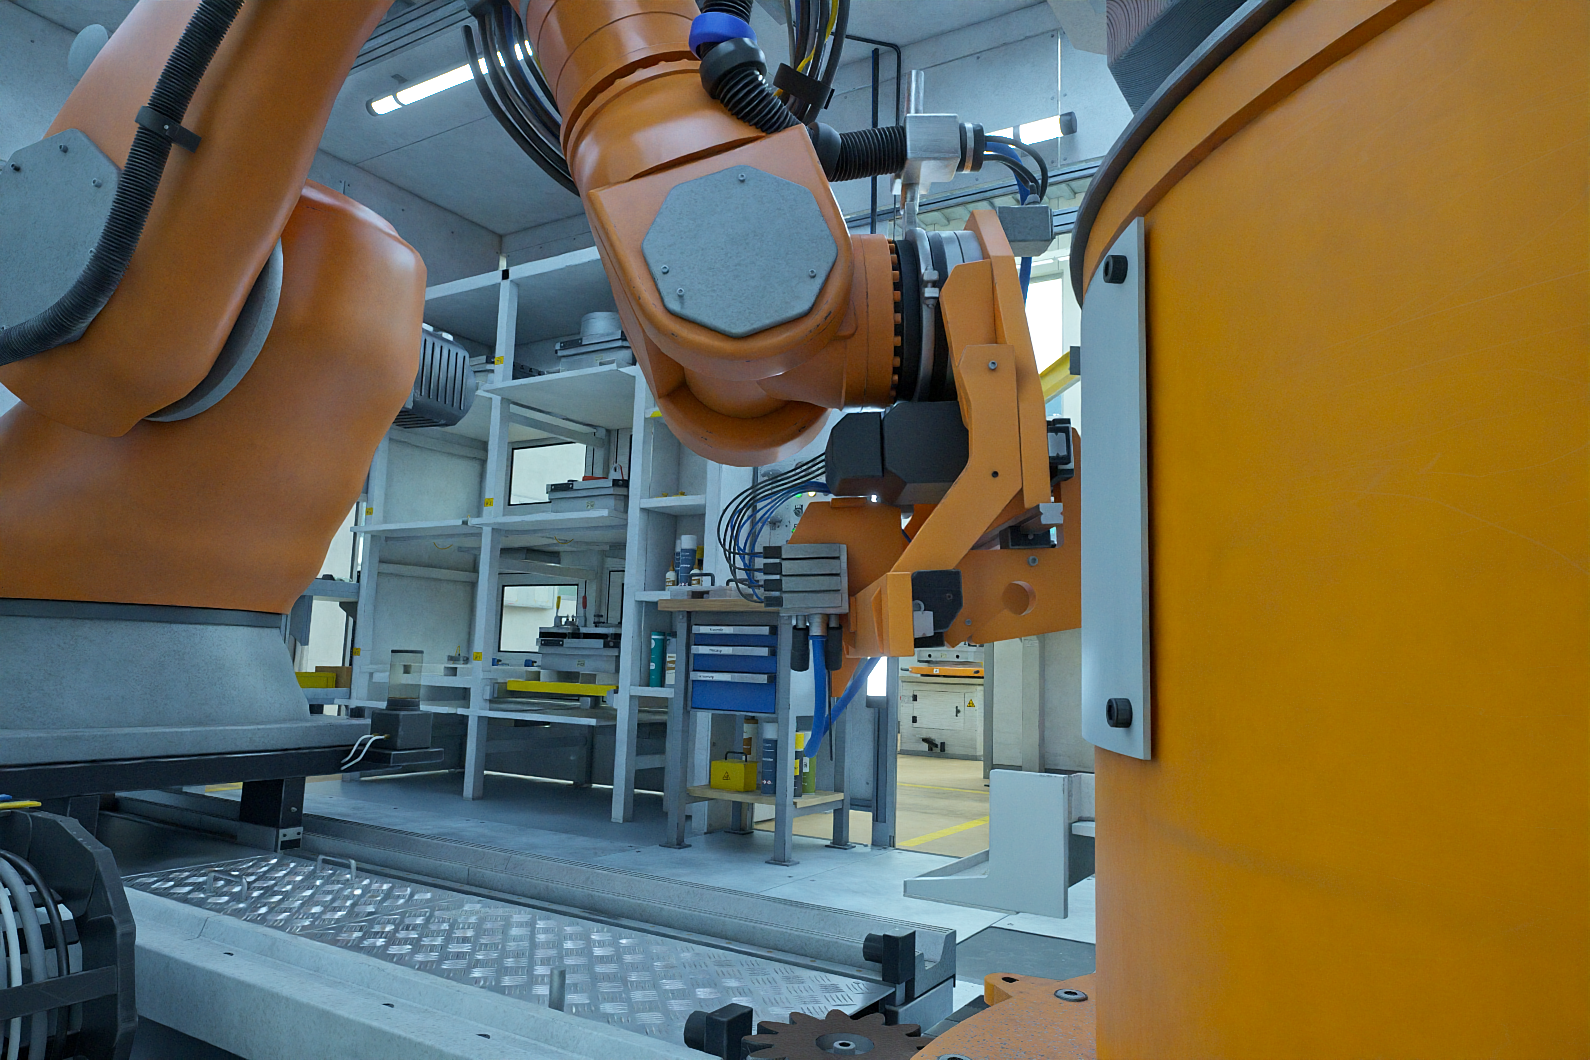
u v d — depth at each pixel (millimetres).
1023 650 5852
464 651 5646
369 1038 1159
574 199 5569
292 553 2406
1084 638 425
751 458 2044
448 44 4177
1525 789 210
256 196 1861
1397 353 245
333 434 2324
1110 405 378
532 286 4893
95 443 2118
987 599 1593
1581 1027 197
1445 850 224
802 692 3516
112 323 1812
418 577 5410
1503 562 218
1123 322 366
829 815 4422
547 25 1996
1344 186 263
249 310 2000
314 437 2282
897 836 3945
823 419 2070
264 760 2262
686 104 1780
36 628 2079
